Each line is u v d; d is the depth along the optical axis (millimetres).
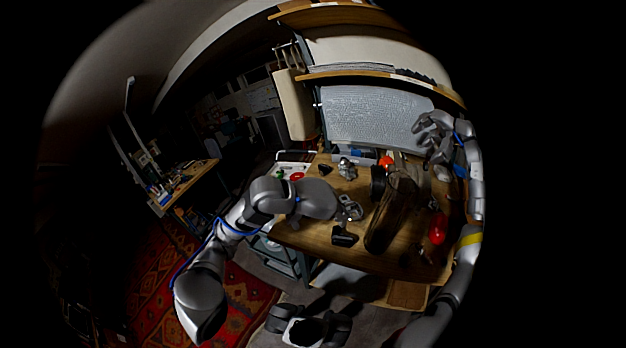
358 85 296
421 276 142
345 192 447
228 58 1744
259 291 1095
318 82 461
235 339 789
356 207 387
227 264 1412
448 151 69
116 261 2059
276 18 185
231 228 257
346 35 203
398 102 214
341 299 798
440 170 242
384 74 172
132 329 842
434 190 245
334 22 162
